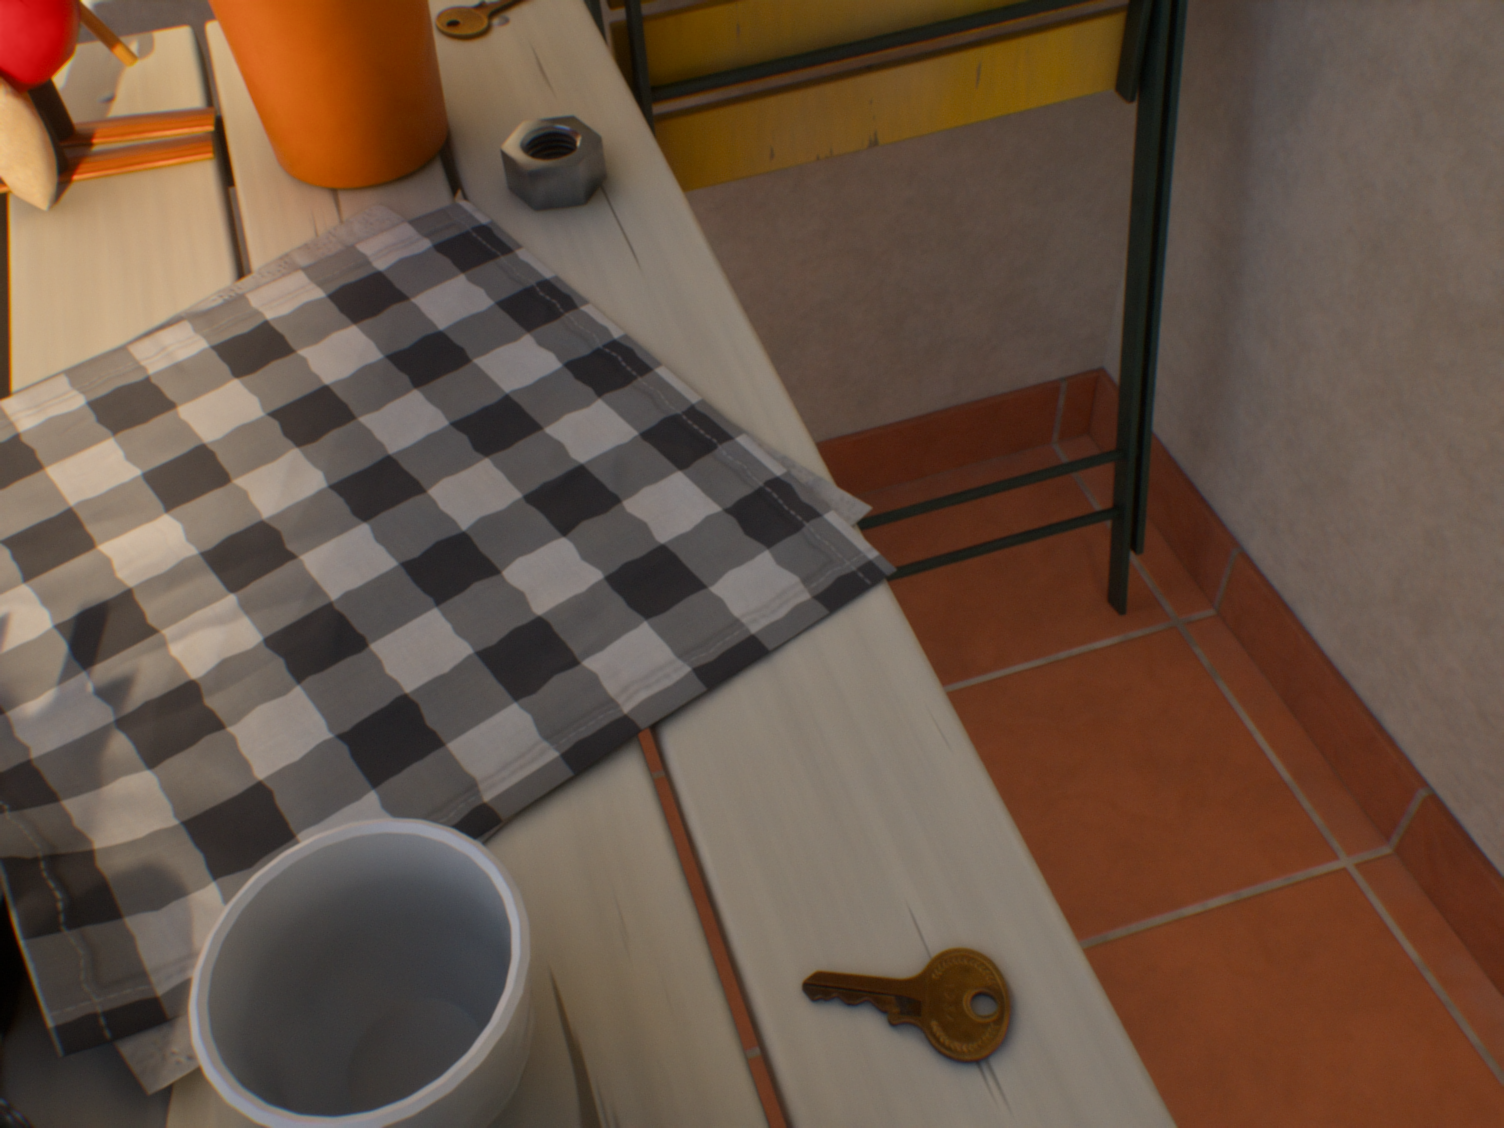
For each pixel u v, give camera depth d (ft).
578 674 1.196
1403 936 3.520
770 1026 1.003
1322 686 3.749
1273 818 3.738
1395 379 3.193
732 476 1.338
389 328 1.505
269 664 1.223
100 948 1.030
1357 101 3.080
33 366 1.505
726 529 1.296
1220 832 3.719
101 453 1.404
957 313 4.142
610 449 1.369
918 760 1.135
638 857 1.093
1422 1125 3.242
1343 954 3.497
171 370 1.479
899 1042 0.990
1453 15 2.774
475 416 1.411
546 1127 0.967
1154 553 4.333
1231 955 3.506
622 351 1.462
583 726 1.162
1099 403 4.527
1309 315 3.424
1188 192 3.781
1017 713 3.986
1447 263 2.950
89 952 1.024
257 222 1.650
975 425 4.471
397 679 1.204
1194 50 3.594
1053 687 4.036
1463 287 2.926
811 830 1.099
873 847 1.087
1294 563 3.769
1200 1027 3.398
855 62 3.447
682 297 1.524
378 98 1.597
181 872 1.091
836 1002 1.011
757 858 1.087
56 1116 0.994
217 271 1.594
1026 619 4.196
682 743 1.157
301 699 1.196
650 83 2.987
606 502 1.323
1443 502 3.154
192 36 1.927
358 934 0.982
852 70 3.142
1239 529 3.984
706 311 1.507
